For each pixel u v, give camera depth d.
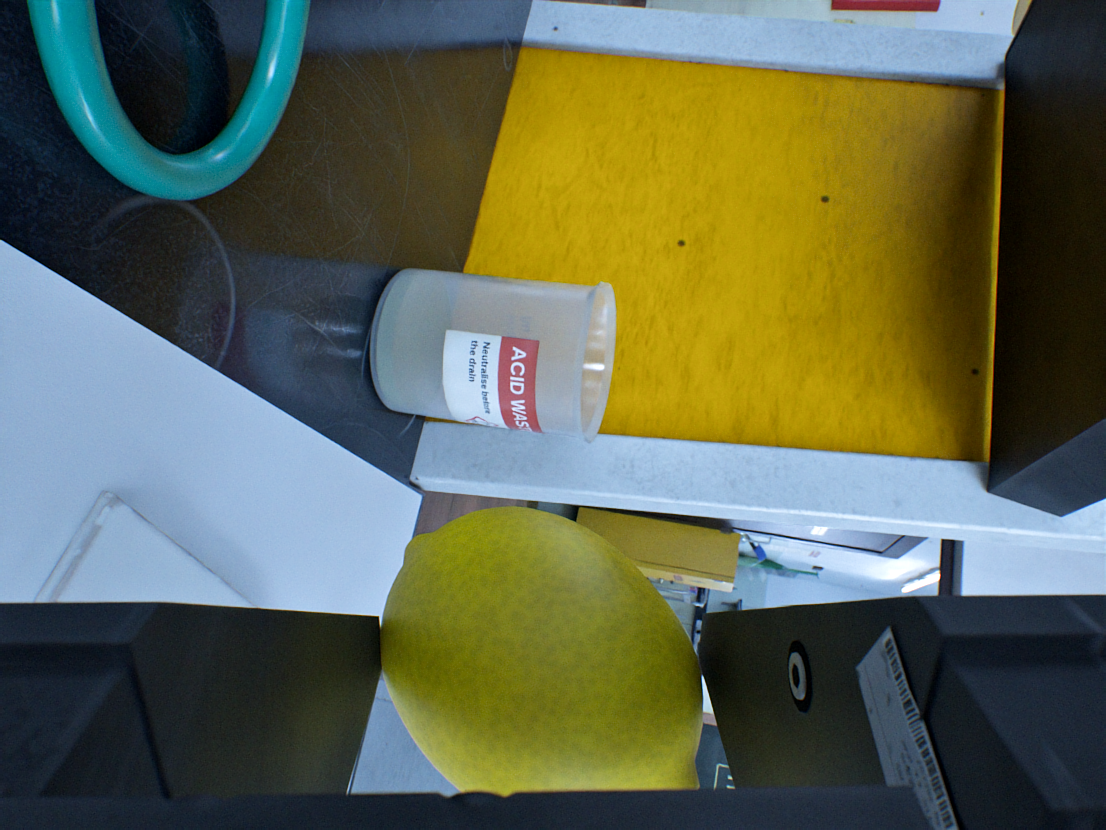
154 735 0.062
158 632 0.063
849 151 0.524
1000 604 0.064
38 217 0.219
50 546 0.236
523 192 0.559
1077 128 0.374
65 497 0.239
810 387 0.477
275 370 0.339
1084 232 0.349
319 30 0.337
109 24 0.233
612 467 0.476
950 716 0.060
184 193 0.254
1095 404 0.315
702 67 0.566
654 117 0.560
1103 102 0.347
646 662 0.130
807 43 0.548
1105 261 0.323
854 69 0.537
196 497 0.298
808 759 0.091
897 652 0.067
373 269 0.413
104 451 0.252
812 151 0.529
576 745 0.123
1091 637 0.061
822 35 0.548
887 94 0.532
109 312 0.246
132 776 0.060
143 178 0.235
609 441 0.481
